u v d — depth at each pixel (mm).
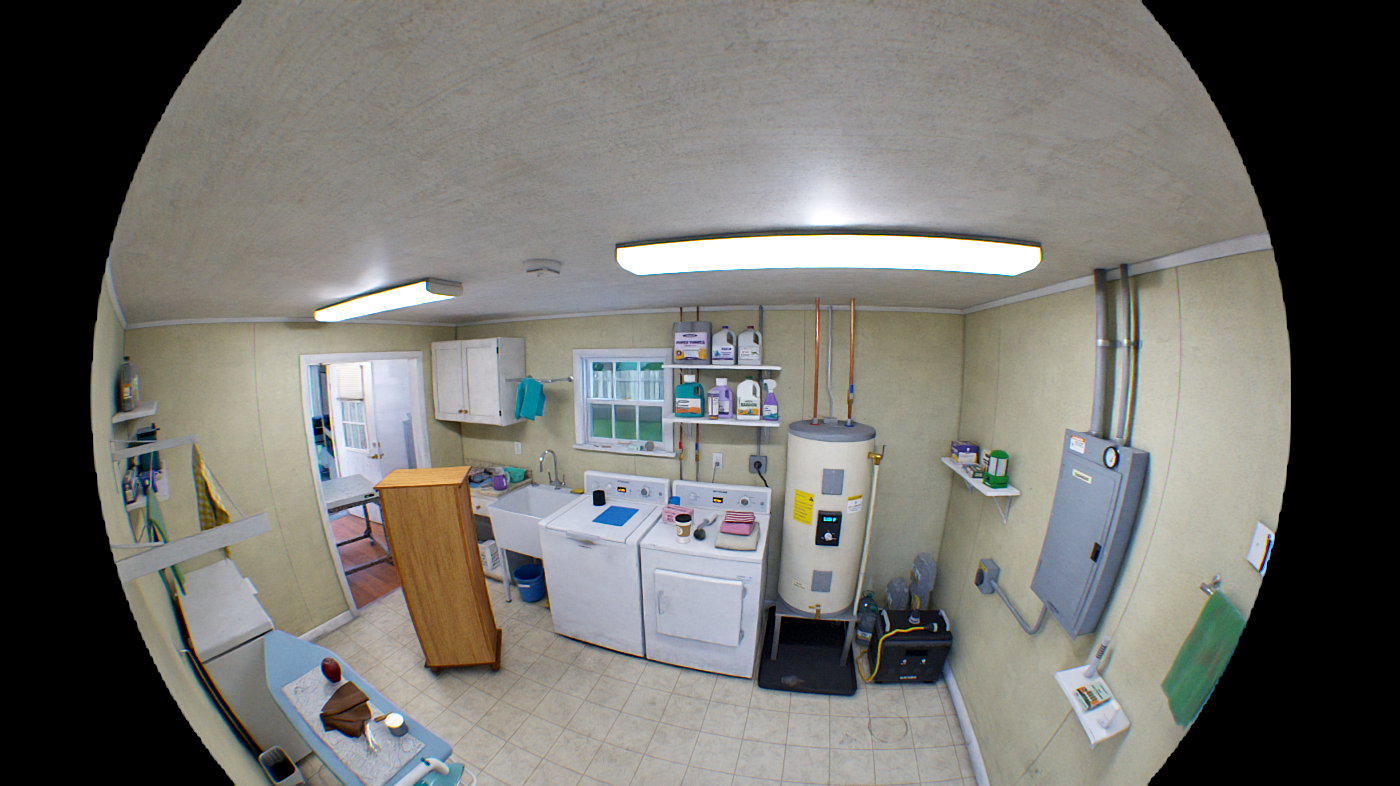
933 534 2308
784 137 491
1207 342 400
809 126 455
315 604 1751
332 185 461
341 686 759
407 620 2198
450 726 1405
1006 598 1312
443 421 3128
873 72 320
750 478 2625
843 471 1888
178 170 154
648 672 2048
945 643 1677
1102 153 305
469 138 443
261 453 1529
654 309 2653
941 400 2220
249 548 1346
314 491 1903
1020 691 1003
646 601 2084
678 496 2502
